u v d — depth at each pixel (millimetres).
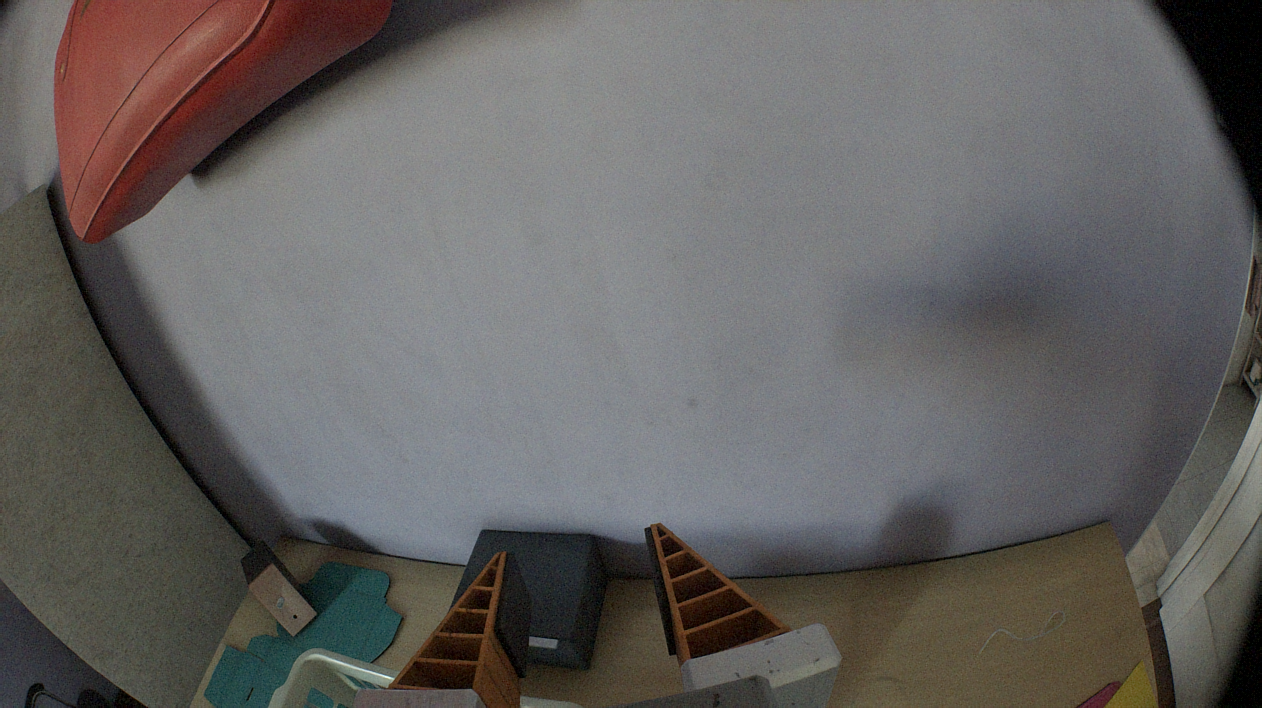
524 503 422
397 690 84
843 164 194
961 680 263
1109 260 148
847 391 280
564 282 276
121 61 80
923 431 284
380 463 433
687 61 180
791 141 194
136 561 448
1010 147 146
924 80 147
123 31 70
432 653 103
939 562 364
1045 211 158
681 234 243
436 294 298
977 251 195
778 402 298
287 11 96
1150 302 139
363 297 311
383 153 238
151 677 409
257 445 478
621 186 232
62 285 327
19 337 257
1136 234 121
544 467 385
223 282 326
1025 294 196
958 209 184
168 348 407
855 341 257
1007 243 183
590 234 254
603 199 239
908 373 259
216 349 385
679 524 399
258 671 427
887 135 175
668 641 110
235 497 602
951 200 183
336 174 250
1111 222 132
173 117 117
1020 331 212
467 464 403
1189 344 123
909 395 269
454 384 346
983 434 270
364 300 312
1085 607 231
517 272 278
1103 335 180
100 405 414
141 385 483
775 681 70
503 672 104
